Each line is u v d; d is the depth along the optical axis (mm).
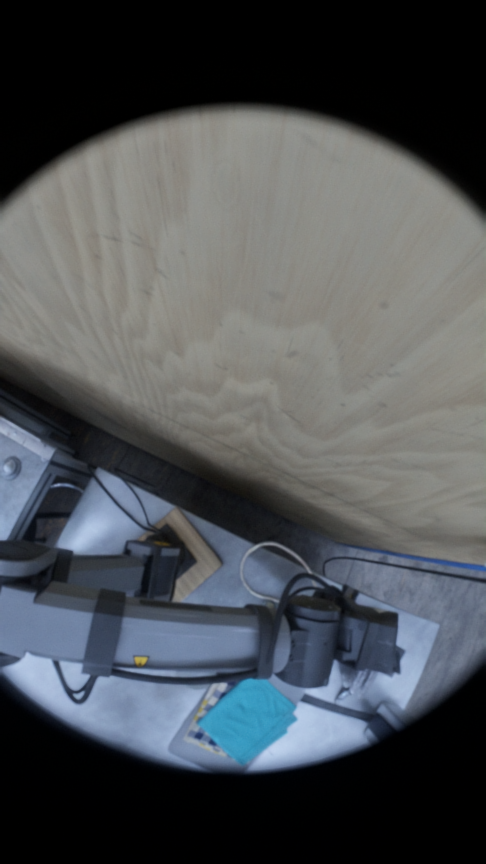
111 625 190
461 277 102
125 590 360
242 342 215
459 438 198
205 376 300
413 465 271
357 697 520
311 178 95
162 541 527
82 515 601
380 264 115
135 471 1375
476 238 85
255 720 491
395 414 210
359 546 1087
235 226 129
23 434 517
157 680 186
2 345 636
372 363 173
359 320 148
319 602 283
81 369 504
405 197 86
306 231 117
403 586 1276
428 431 209
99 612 191
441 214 85
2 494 488
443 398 170
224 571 583
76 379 601
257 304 172
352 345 168
